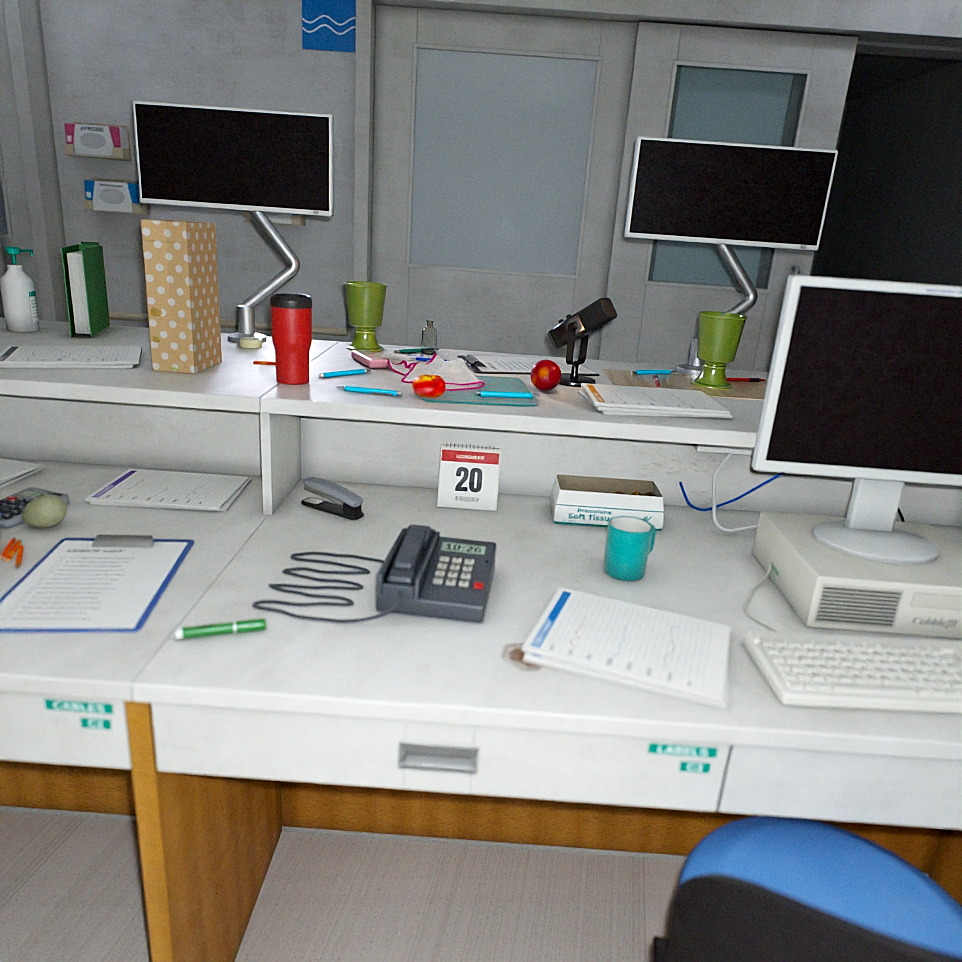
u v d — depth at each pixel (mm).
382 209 3219
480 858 1698
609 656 1052
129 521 1412
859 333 1178
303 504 1546
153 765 991
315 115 1749
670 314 3285
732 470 1673
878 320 1170
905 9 2832
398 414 1383
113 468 1685
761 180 1770
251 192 1808
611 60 3011
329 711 943
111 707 964
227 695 940
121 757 990
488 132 3122
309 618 1111
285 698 939
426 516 1537
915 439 1229
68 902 1522
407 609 1142
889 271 5448
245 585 1203
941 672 1045
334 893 1584
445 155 3155
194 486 1578
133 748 982
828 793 980
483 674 1009
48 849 1642
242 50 3069
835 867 989
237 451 1689
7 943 1430
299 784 1693
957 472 1245
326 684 964
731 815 1690
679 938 884
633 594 1265
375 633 1090
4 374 1417
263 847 1578
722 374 1760
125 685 939
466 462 1585
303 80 3099
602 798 992
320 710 943
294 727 967
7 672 943
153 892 1064
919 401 1209
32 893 1536
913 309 1162
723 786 984
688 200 1788
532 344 3392
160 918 1080
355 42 3044
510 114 3097
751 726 940
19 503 1413
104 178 3242
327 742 974
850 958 667
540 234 3249
